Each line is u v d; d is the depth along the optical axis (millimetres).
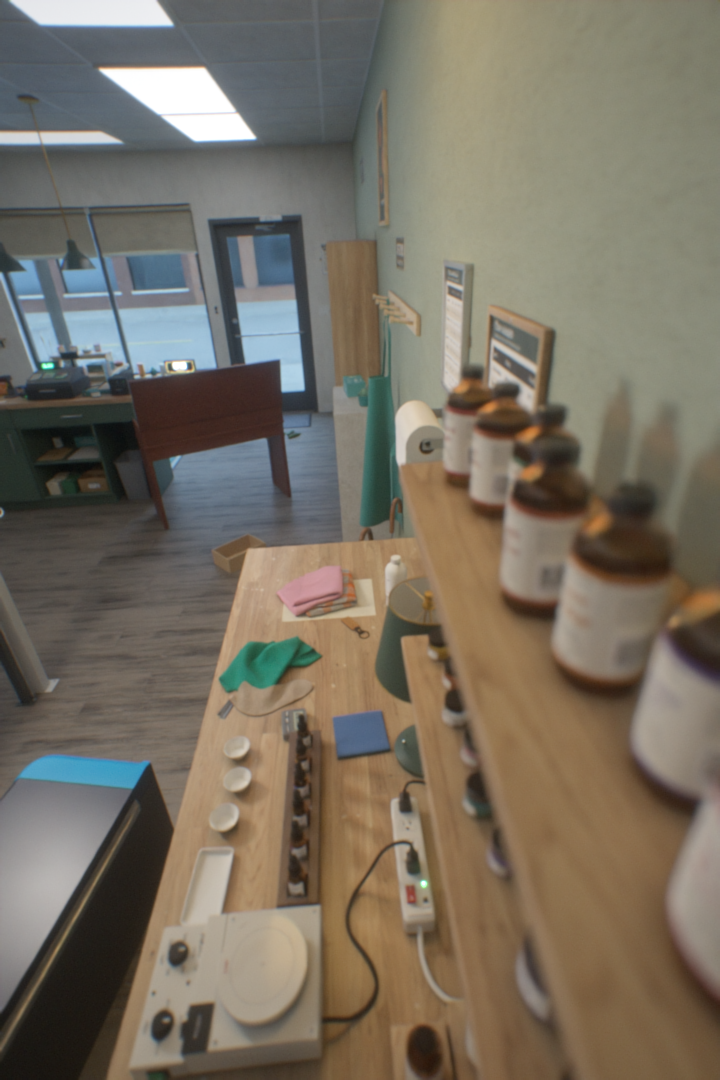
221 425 4144
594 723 346
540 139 747
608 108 569
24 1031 1291
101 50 2790
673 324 478
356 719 1338
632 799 299
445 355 1435
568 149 664
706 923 208
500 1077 431
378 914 959
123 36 2616
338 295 3554
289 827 1069
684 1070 207
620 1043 213
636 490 318
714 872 200
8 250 5961
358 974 884
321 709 1382
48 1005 1361
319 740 1252
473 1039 458
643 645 341
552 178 714
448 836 598
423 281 1769
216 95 3585
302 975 808
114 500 4759
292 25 2544
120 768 1743
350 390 3407
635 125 522
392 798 1154
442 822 612
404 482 697
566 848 277
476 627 435
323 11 2411
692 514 469
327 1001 856
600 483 634
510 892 545
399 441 1499
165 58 2916
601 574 321
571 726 345
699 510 459
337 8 2388
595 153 599
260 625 1695
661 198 487
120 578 3687
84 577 3719
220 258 6111
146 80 3228
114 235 5942
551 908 254
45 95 3565
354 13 2448
